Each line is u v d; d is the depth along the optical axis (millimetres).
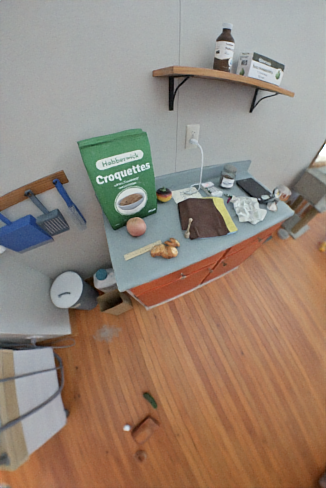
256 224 593
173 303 1171
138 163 423
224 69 303
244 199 659
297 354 802
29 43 151
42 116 307
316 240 1460
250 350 894
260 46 287
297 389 637
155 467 421
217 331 1013
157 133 507
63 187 500
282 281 1205
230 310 1104
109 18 173
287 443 398
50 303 864
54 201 553
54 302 819
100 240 888
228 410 649
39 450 395
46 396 544
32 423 353
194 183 773
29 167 401
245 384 747
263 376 759
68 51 207
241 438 504
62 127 360
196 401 715
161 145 556
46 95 270
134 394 759
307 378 666
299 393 613
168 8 178
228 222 580
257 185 739
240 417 604
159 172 665
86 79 283
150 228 596
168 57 297
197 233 547
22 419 315
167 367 877
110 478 348
